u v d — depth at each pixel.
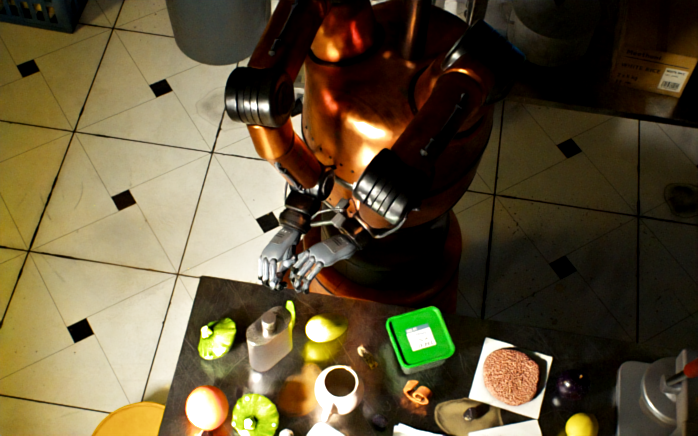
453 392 1.878
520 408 1.866
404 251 2.350
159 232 3.056
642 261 3.072
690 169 3.261
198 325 1.928
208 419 1.768
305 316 1.948
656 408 1.764
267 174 3.183
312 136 2.003
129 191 3.129
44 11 3.383
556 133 3.315
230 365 1.888
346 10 1.868
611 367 1.918
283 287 1.905
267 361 1.848
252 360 1.849
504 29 3.223
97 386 2.789
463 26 1.999
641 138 3.319
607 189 3.206
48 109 3.282
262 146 1.727
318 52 1.934
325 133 1.949
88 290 2.943
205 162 3.197
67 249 3.012
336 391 1.862
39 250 3.006
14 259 2.987
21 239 3.023
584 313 2.970
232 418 1.834
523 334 1.947
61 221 3.062
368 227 1.862
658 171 3.252
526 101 3.094
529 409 1.865
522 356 1.909
